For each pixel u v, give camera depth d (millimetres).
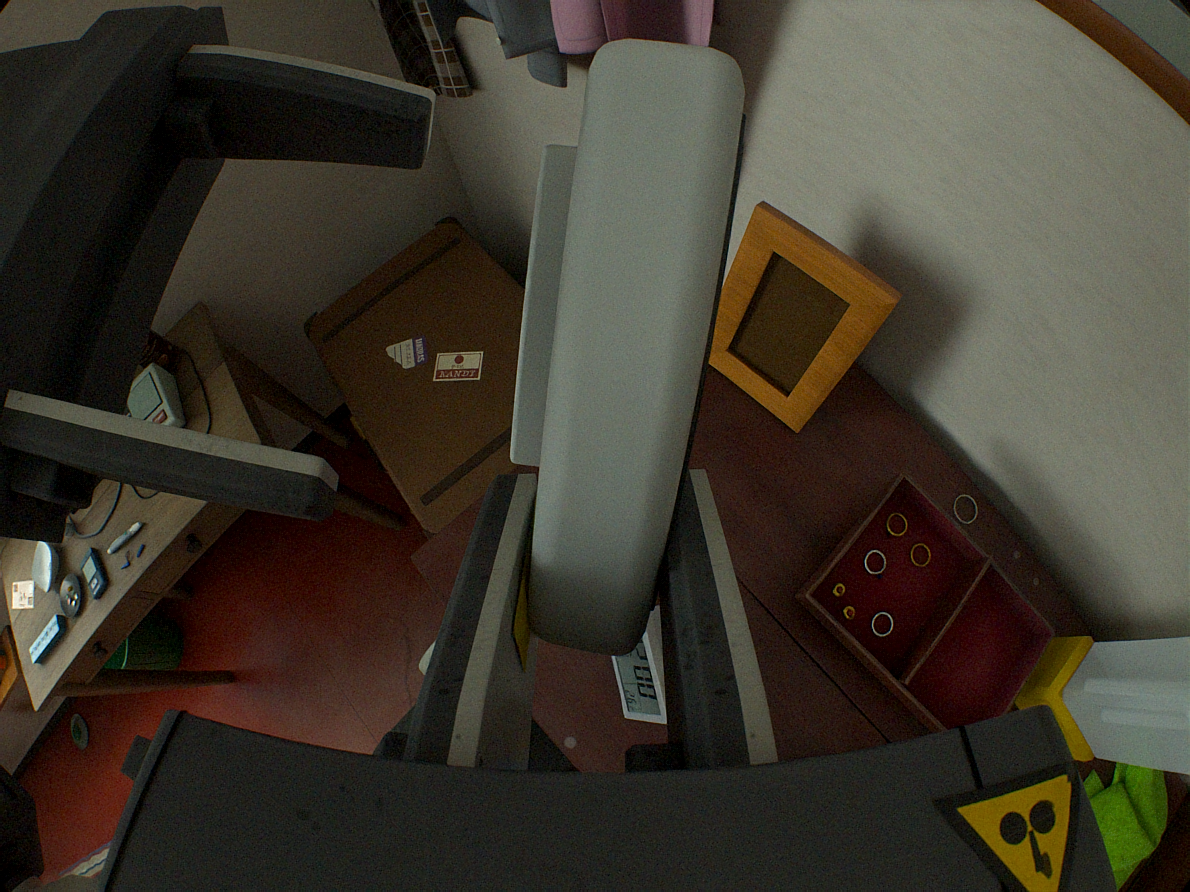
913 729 383
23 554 751
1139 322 221
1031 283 289
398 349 974
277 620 1404
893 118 297
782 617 431
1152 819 262
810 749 390
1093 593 387
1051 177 223
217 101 80
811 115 356
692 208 55
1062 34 151
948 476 455
